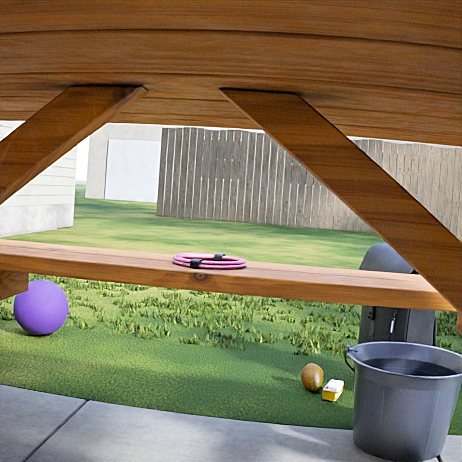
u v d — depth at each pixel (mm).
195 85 568
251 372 1904
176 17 334
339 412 1571
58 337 2134
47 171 6526
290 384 1801
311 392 1733
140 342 2174
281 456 1271
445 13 277
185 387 1710
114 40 397
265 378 1849
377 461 1254
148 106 742
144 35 380
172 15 330
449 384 1217
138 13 329
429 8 273
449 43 331
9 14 331
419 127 729
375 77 458
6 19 342
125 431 1348
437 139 837
